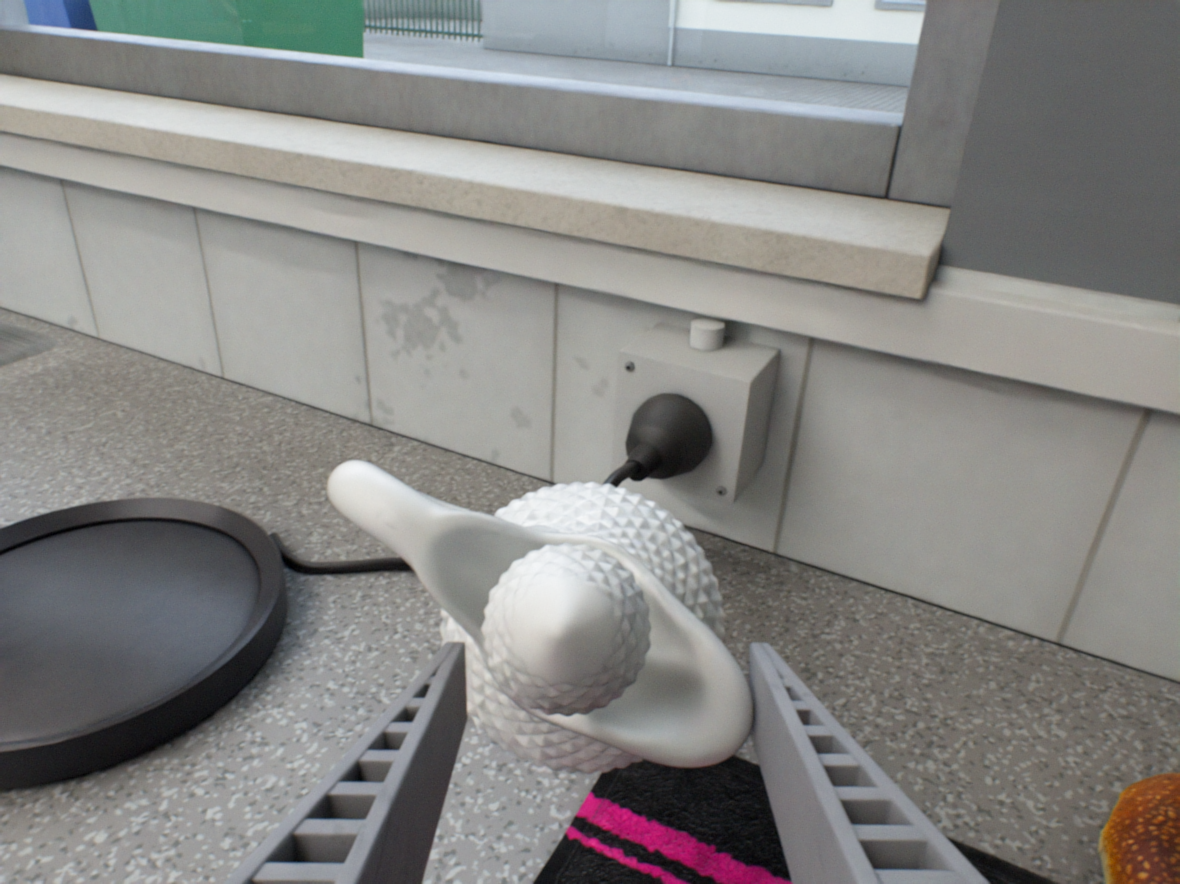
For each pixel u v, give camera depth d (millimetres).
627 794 343
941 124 443
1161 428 378
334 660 408
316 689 391
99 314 724
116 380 666
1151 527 396
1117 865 301
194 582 430
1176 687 415
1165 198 349
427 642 421
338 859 110
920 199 462
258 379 659
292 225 555
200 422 612
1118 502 399
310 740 365
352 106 616
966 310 381
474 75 579
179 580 431
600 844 323
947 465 430
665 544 252
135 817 329
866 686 407
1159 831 302
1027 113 360
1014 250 383
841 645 432
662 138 517
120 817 329
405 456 581
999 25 352
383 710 382
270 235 591
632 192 455
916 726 386
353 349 597
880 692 404
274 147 527
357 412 621
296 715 377
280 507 520
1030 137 363
